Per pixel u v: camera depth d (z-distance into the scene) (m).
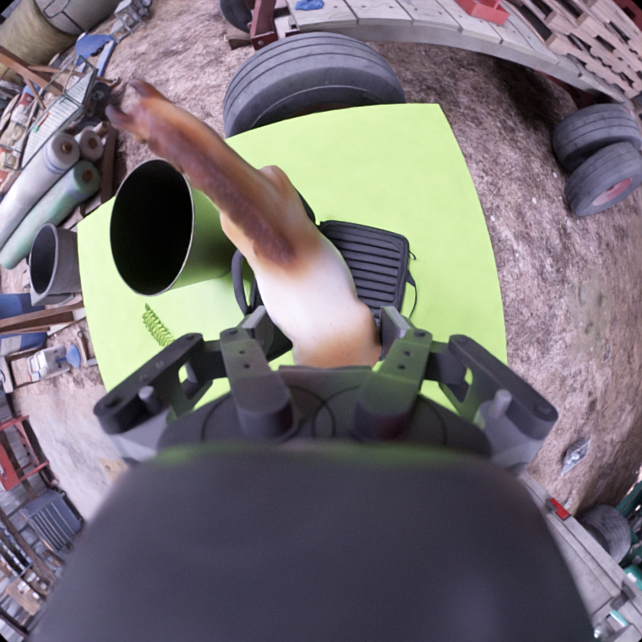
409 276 0.617
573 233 1.233
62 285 0.936
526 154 1.179
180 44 1.092
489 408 0.064
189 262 0.357
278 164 0.597
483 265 0.613
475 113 1.161
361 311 0.120
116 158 1.260
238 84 0.561
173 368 0.077
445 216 0.601
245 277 0.637
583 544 0.392
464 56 1.067
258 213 0.079
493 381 0.066
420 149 0.578
